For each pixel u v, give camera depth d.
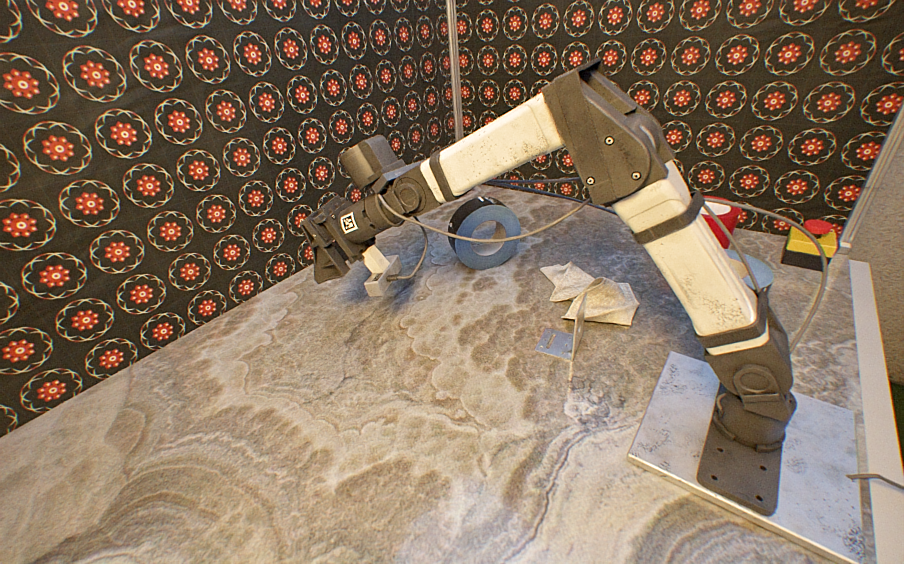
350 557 0.427
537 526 0.437
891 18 0.672
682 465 0.467
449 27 1.117
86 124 0.586
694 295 0.421
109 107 0.601
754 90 0.816
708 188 0.943
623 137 0.363
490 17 1.058
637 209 0.400
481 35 1.094
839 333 0.639
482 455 0.513
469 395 0.595
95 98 0.586
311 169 0.897
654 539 0.418
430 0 1.046
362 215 0.599
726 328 0.416
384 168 0.557
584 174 0.394
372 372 0.650
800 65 0.761
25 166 0.548
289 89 0.811
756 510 0.418
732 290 0.402
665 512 0.439
